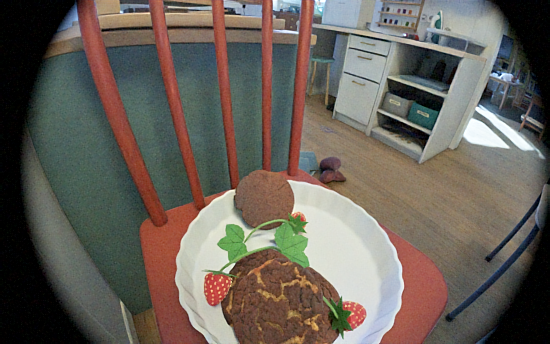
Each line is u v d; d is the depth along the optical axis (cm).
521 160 182.7
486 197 128.5
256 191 37.1
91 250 43.7
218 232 34.8
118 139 27.8
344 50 243.5
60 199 35.6
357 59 172.1
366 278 30.7
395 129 183.2
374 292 29.0
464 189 133.6
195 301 25.3
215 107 45.6
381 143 175.4
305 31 39.2
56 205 36.7
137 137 39.4
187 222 36.7
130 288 55.0
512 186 142.6
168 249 32.1
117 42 30.7
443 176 144.0
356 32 164.0
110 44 30.2
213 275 23.8
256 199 36.7
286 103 55.8
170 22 34.8
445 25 160.0
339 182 127.3
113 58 31.4
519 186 143.6
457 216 112.0
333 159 120.8
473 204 121.6
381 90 163.5
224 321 24.4
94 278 44.4
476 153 181.3
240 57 43.5
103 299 44.7
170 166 46.1
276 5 300.7
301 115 45.0
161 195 48.0
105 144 36.6
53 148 31.6
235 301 23.5
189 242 29.1
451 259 88.9
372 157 155.2
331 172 120.2
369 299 28.1
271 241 34.5
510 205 123.7
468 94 150.7
